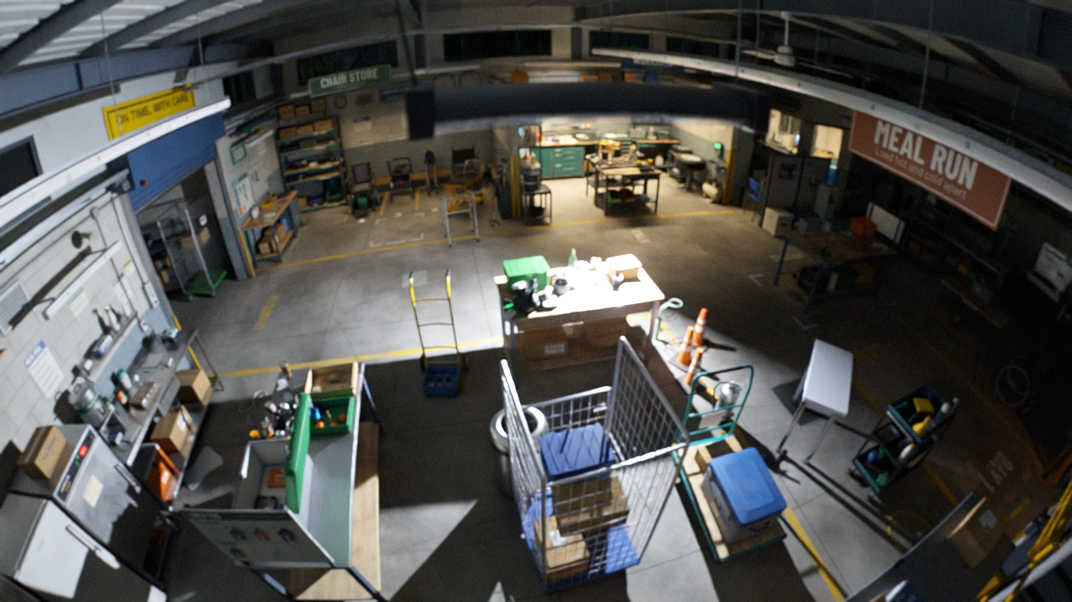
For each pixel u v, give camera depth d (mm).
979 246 6180
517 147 7157
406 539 2936
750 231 7512
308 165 8563
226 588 2291
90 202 2575
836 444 3455
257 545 1680
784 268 6351
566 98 875
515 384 4316
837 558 2485
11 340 1496
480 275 6224
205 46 4293
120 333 2743
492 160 9743
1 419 1277
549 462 2358
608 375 4492
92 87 2208
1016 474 2499
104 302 2749
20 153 2694
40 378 1771
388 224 7908
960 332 4396
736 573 2579
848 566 2398
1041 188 814
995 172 1110
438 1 6151
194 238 5289
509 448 2686
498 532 3029
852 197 8120
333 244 7303
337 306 5632
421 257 6734
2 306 1416
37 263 1829
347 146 8719
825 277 5305
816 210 7628
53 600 953
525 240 7132
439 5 7254
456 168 9062
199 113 2695
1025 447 2723
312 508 2233
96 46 2071
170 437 3023
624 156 8390
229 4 3030
